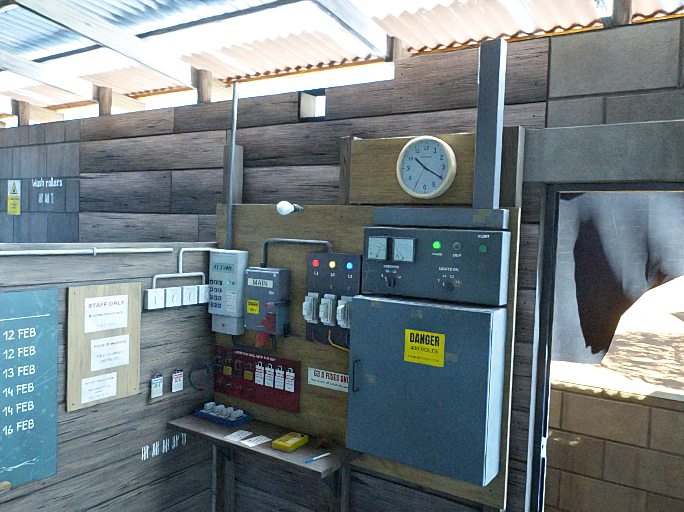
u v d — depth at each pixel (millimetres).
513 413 2241
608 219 3623
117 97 3835
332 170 2684
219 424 2750
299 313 2681
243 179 2993
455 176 2242
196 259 2850
